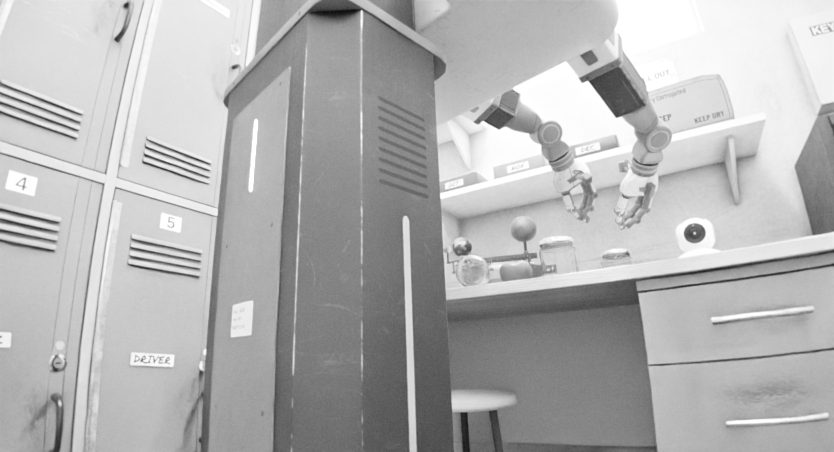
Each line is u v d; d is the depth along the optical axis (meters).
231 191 0.509
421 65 0.501
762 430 0.698
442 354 0.420
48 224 0.770
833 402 0.640
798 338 0.698
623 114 0.885
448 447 0.398
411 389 0.382
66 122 0.822
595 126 1.576
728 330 0.767
